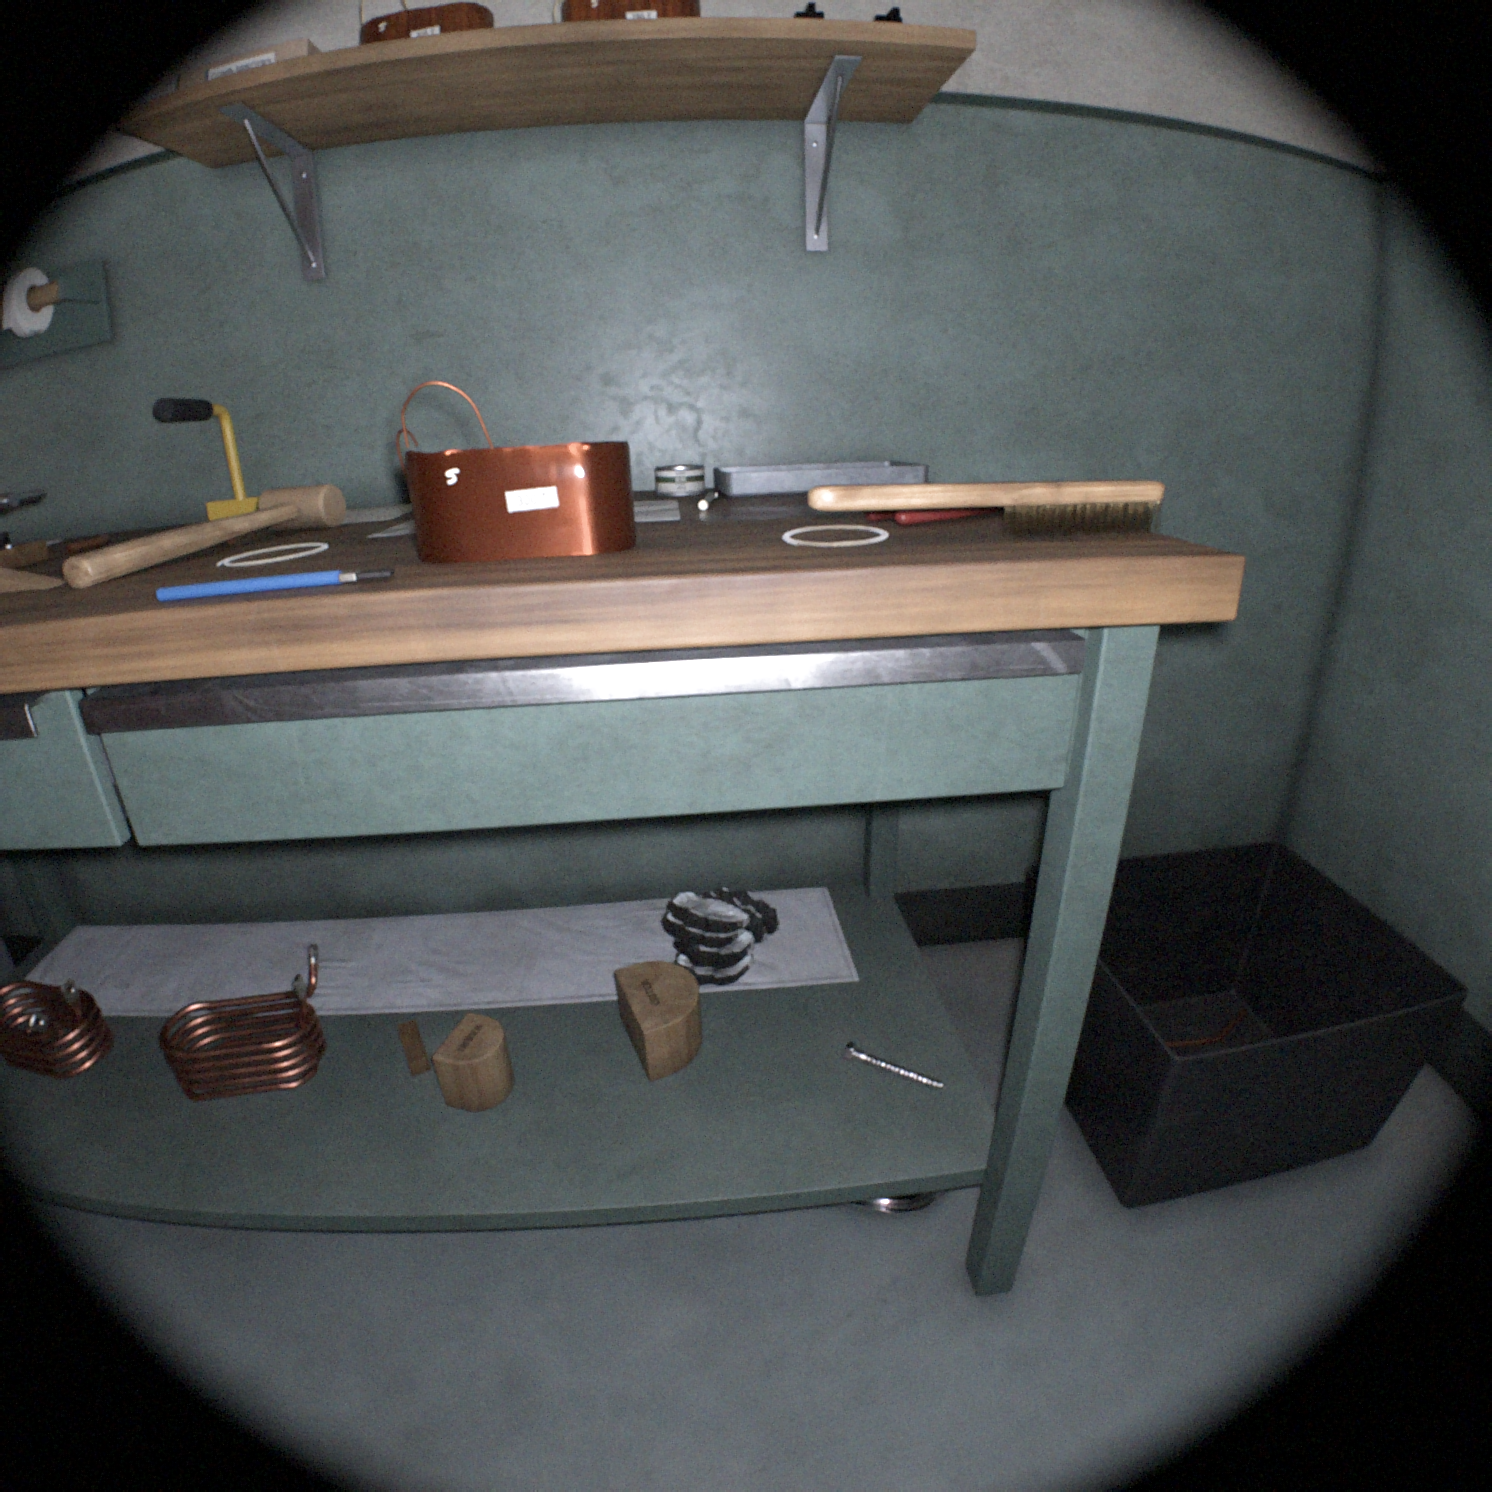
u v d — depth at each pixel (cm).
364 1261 86.3
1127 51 89.6
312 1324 77.9
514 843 127.3
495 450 49.0
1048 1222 89.3
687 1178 79.7
